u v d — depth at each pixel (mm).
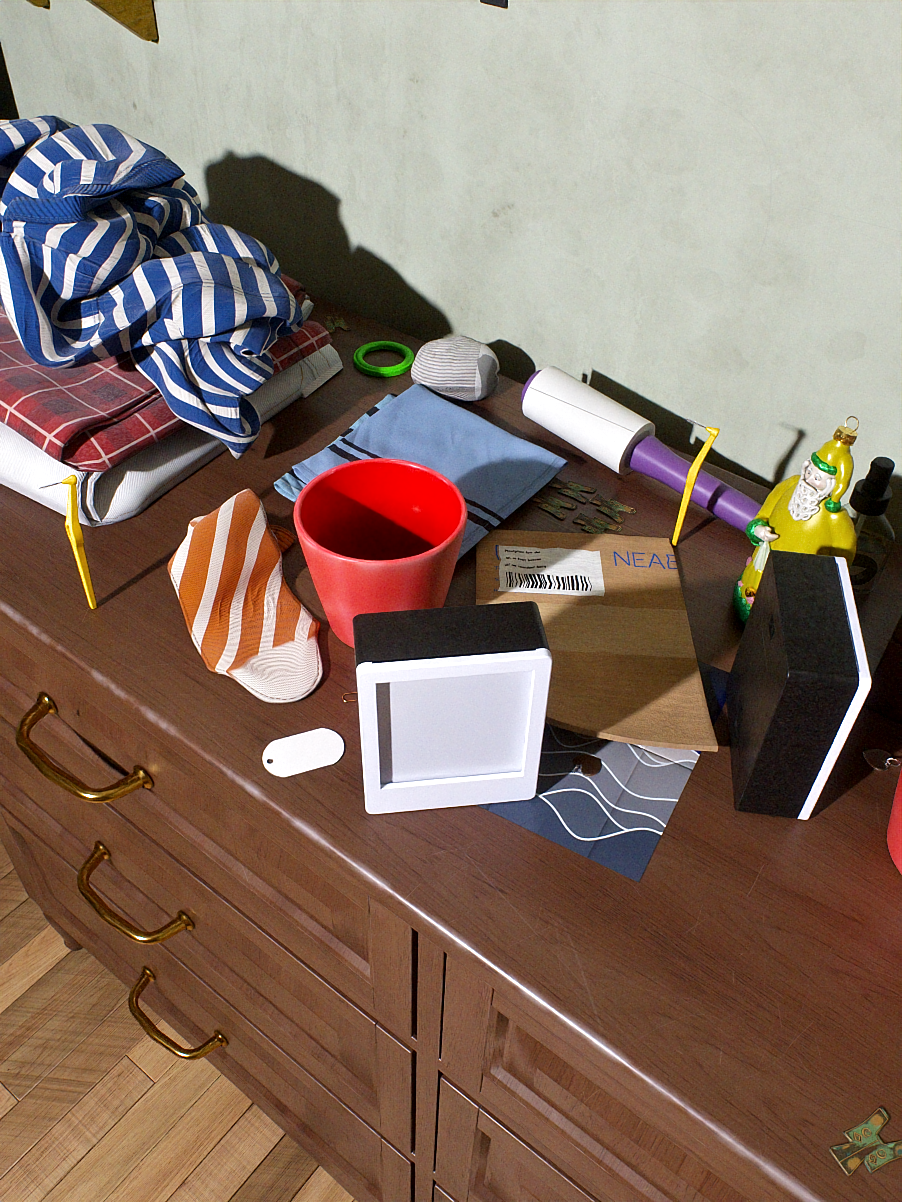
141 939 895
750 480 875
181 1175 1235
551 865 574
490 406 907
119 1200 1213
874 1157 467
